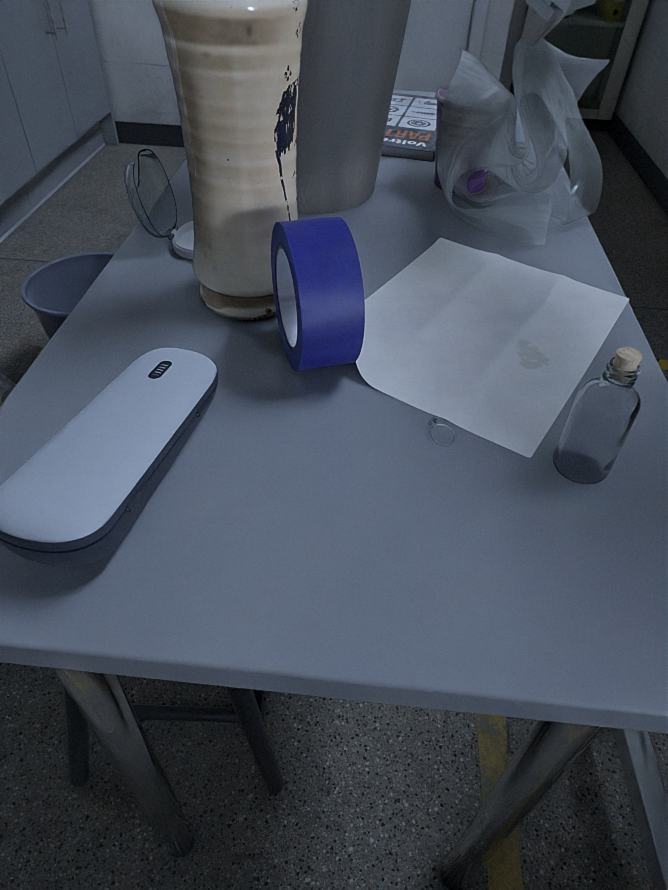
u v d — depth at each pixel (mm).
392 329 564
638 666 335
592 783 975
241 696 806
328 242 442
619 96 3251
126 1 2584
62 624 342
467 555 385
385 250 678
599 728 453
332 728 1023
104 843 895
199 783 957
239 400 485
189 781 958
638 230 2466
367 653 335
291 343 508
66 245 2215
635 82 3053
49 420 461
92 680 489
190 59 422
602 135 3320
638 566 383
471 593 365
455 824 928
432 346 547
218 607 352
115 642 335
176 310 576
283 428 464
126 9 2604
